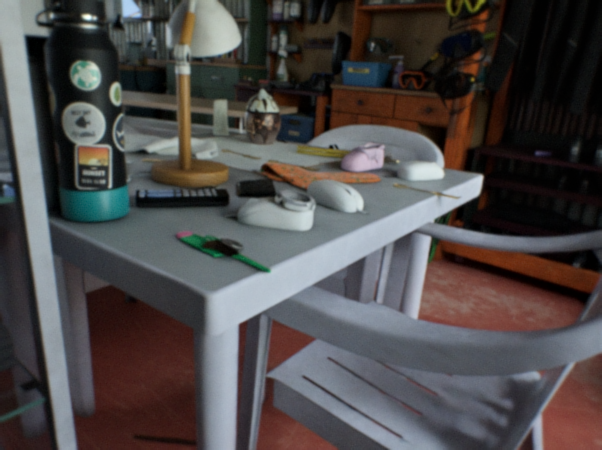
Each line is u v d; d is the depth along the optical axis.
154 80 4.669
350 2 3.337
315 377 0.832
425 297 2.117
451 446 0.727
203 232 0.649
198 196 0.753
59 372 0.561
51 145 0.675
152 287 0.534
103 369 1.492
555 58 2.139
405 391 0.842
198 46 0.886
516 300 2.143
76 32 0.584
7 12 0.428
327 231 0.685
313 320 0.637
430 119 2.761
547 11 2.623
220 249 0.571
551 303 2.135
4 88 0.446
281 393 0.816
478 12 2.082
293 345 1.686
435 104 2.722
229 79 3.826
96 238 0.604
